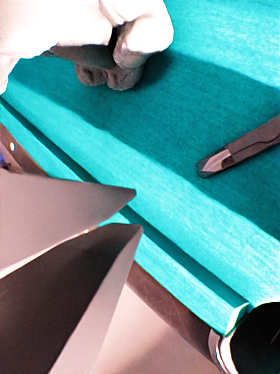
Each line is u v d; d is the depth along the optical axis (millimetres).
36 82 470
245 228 240
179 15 218
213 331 247
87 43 204
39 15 153
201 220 278
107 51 223
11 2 138
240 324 254
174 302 286
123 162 345
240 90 204
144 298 331
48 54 211
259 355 264
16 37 150
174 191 295
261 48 177
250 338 276
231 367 247
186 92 244
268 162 205
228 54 199
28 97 516
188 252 306
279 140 183
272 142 188
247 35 181
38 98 481
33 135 449
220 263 275
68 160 418
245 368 249
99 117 354
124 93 306
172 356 1163
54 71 409
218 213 259
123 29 211
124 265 54
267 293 237
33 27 154
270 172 206
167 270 277
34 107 505
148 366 1106
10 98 606
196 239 291
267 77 182
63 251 58
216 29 198
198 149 255
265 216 221
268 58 176
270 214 216
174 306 288
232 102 213
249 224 236
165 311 305
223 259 270
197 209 278
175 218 306
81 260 53
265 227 223
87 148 398
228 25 189
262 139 193
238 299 251
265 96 189
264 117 196
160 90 266
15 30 148
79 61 225
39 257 58
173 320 299
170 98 260
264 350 270
